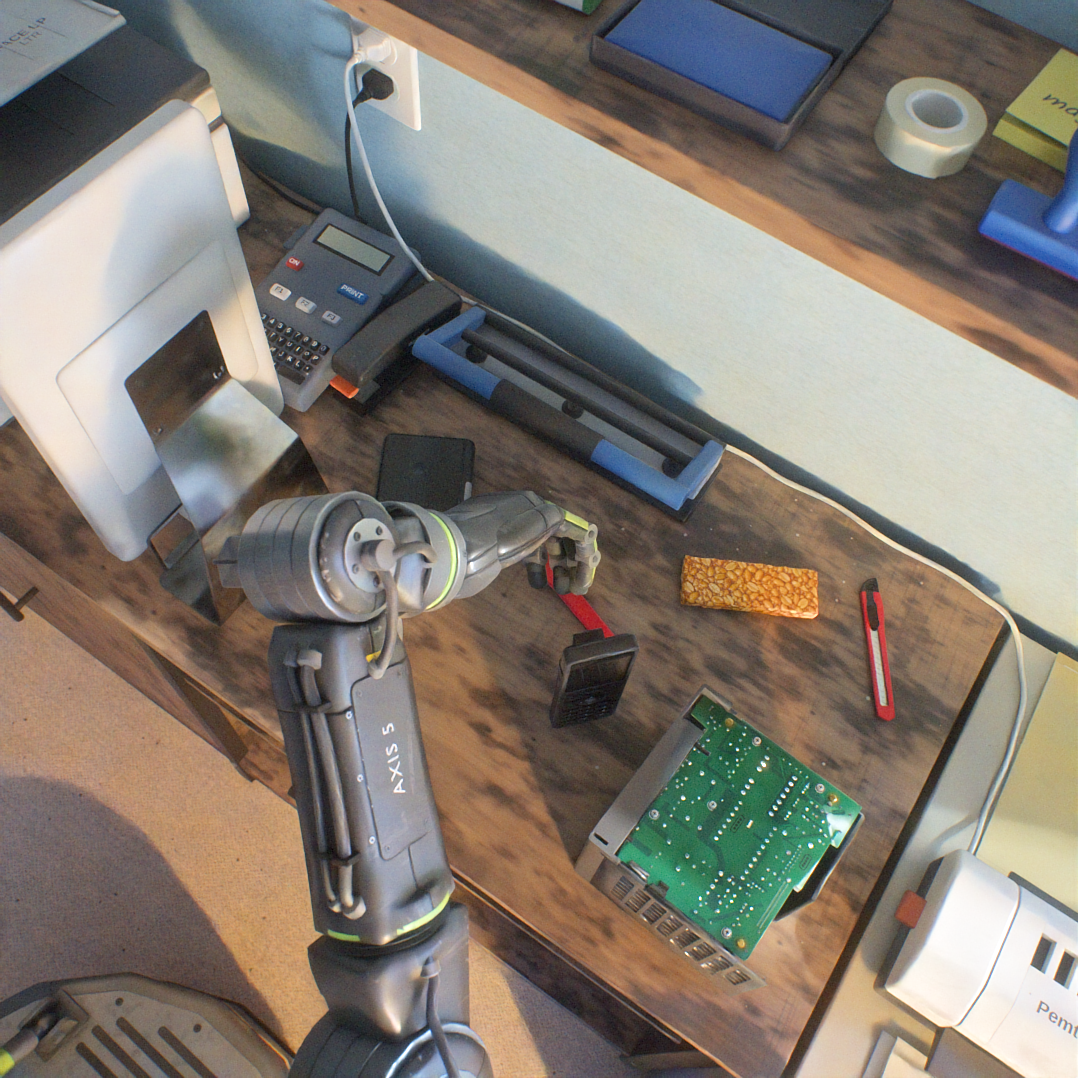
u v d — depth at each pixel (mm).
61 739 1510
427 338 894
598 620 857
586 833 778
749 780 702
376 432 937
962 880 729
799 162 484
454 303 960
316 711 487
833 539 921
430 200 983
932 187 484
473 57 512
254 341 736
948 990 701
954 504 871
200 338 662
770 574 881
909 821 854
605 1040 1296
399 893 516
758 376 896
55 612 1333
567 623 860
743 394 926
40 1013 1091
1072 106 506
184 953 1385
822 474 945
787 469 970
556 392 912
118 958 1375
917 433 834
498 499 638
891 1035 745
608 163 812
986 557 897
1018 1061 690
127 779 1490
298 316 949
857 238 463
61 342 571
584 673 710
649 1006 723
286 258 976
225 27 967
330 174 1048
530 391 936
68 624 1351
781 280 797
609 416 898
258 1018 1292
